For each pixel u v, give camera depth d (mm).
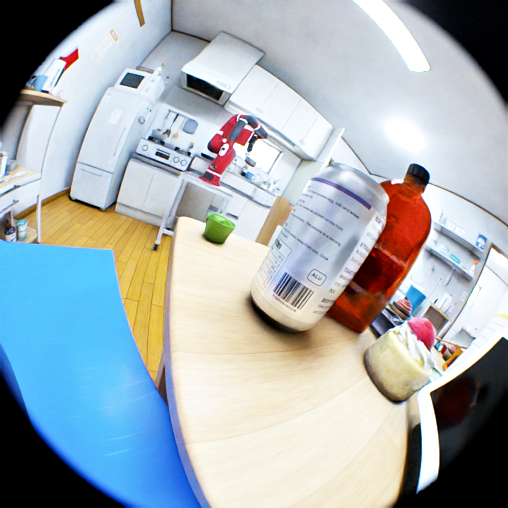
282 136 1849
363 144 2194
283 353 102
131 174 1299
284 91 1511
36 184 323
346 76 1048
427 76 388
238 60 1152
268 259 125
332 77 1176
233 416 51
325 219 96
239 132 1232
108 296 179
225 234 209
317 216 99
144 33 461
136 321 687
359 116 1602
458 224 1262
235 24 713
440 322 1240
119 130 965
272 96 1513
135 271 968
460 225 1234
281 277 111
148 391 115
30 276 85
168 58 1034
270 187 1993
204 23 686
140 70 782
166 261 1265
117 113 868
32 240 398
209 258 168
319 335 141
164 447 69
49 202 744
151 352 602
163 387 309
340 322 186
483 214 889
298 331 124
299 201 116
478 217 969
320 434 52
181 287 110
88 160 941
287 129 1783
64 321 101
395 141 1559
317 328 151
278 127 1739
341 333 162
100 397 74
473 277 886
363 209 88
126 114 917
